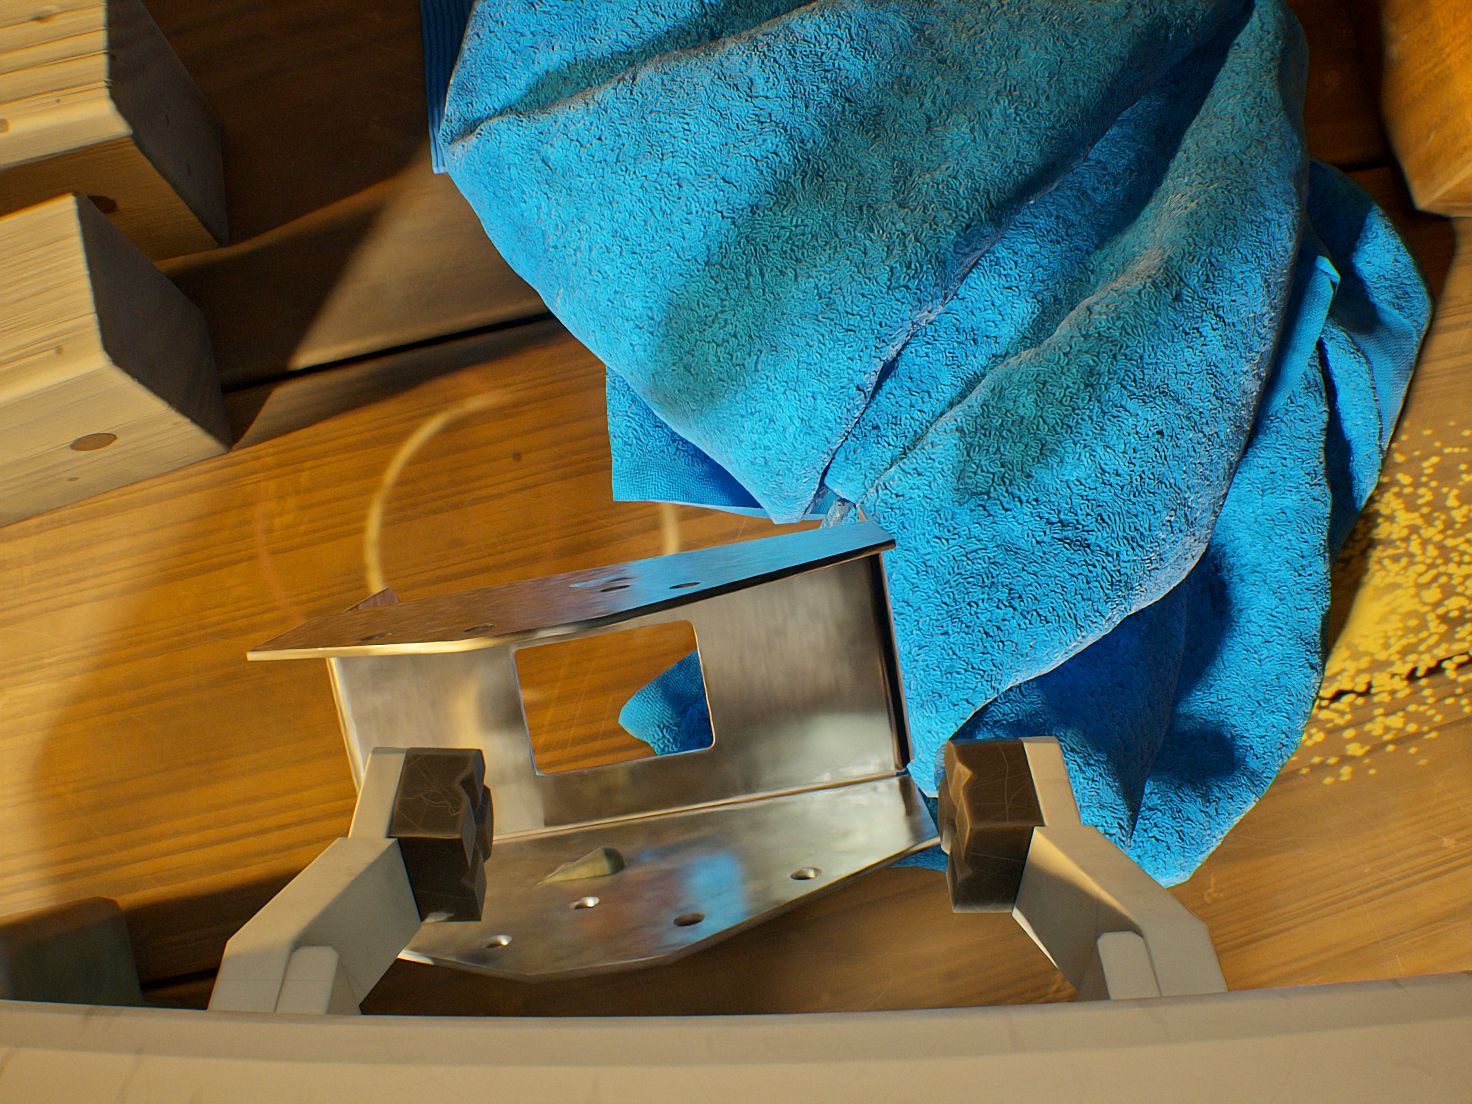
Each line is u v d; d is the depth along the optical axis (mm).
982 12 310
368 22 365
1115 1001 125
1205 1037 119
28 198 296
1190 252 288
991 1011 124
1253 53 313
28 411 268
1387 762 356
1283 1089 115
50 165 283
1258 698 332
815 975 338
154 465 333
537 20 333
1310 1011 122
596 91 310
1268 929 347
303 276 353
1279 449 333
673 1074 118
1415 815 354
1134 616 321
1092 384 282
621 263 306
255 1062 117
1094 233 309
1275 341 304
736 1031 122
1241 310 290
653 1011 334
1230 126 308
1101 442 282
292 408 348
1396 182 378
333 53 363
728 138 300
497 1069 118
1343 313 352
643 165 302
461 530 347
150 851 330
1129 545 281
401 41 365
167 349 302
